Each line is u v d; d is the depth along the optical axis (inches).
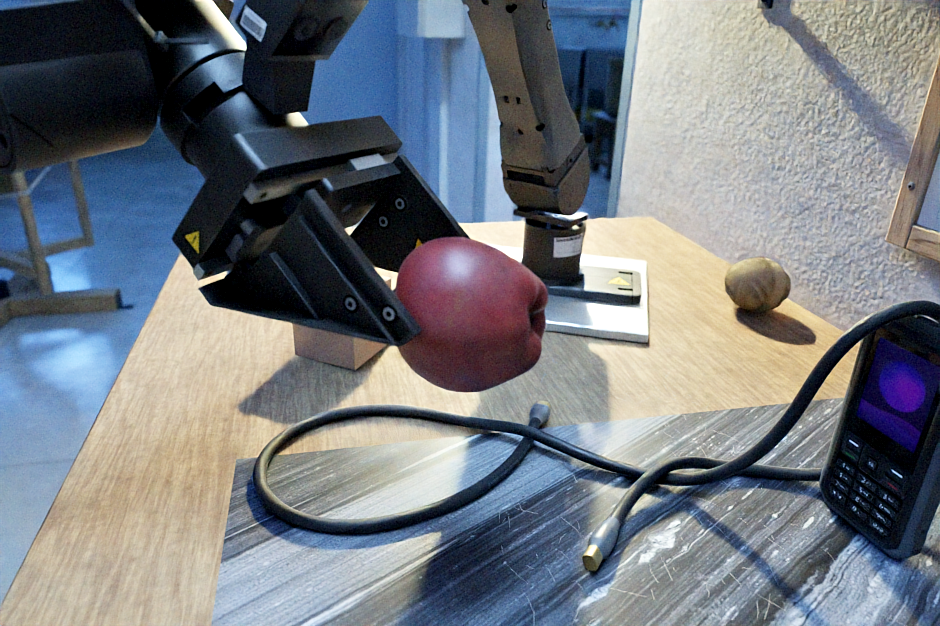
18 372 83.26
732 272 26.26
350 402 19.74
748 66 29.79
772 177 28.69
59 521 14.90
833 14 24.82
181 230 11.79
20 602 12.87
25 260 89.58
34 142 10.43
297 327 21.80
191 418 18.77
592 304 25.89
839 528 15.27
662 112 37.32
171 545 14.33
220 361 21.83
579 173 25.18
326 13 11.05
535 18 20.32
